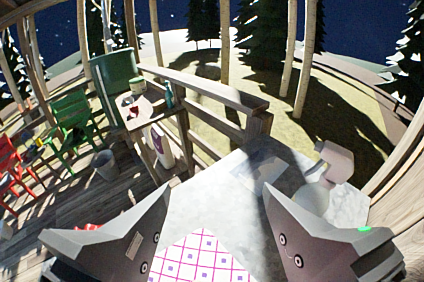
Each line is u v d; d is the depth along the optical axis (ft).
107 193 4.158
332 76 21.964
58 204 3.381
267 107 2.122
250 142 1.921
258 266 0.837
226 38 9.700
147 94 3.865
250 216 1.161
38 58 4.544
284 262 0.225
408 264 0.223
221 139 6.600
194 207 1.224
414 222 0.360
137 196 4.216
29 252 1.562
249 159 1.683
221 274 0.793
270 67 20.720
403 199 0.586
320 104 10.291
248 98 2.164
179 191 1.346
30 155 2.948
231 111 8.662
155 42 11.217
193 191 1.352
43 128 7.921
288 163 1.630
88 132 4.253
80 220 3.194
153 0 8.657
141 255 0.193
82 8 6.504
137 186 4.514
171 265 0.822
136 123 2.637
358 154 5.790
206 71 13.874
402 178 0.719
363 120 8.792
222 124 2.807
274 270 0.802
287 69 9.641
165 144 3.656
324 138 6.772
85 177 4.554
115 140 6.443
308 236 0.174
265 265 0.839
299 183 1.407
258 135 2.098
